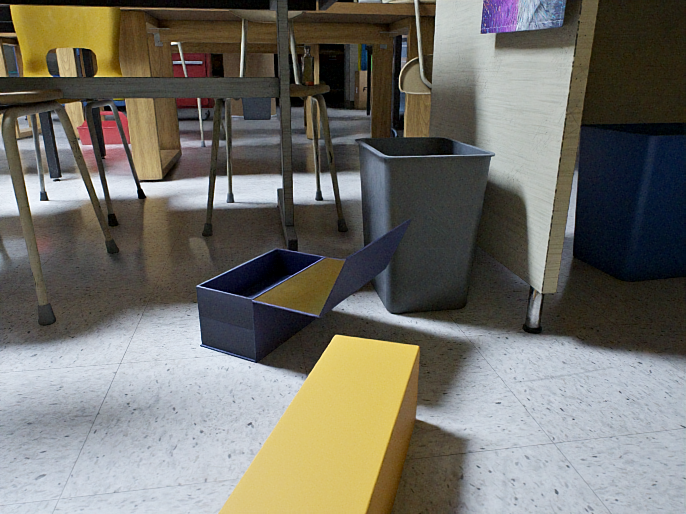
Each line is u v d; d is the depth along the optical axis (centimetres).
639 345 95.3
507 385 83.0
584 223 134.7
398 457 60.2
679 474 64.6
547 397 79.9
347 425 55.0
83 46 188.5
